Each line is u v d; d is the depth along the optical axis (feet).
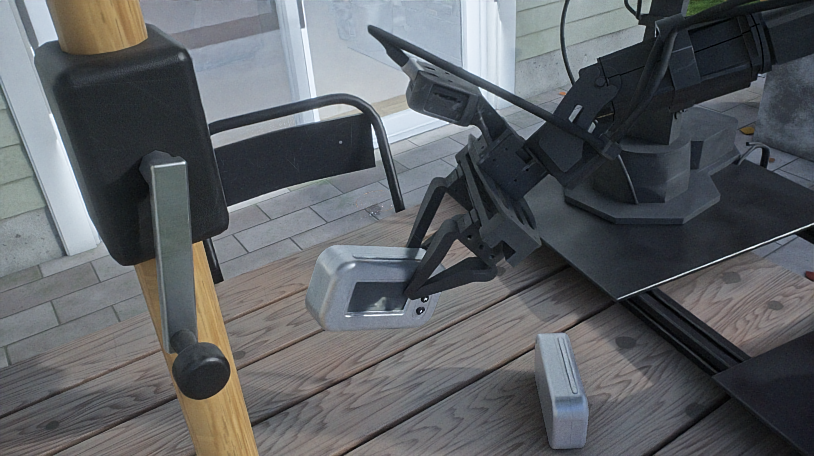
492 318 2.665
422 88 1.546
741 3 1.365
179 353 1.024
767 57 1.467
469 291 2.818
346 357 2.530
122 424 2.320
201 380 1.011
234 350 2.602
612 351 2.468
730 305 2.640
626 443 2.121
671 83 1.525
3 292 7.252
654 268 2.668
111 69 0.956
